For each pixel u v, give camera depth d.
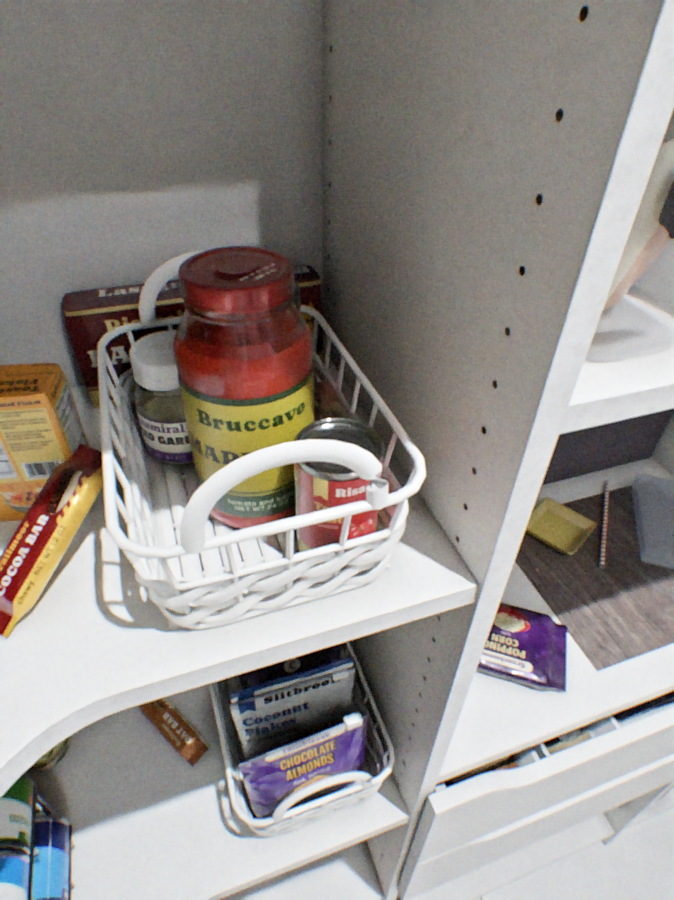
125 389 0.461
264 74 0.438
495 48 0.252
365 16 0.363
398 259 0.389
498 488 0.325
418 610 0.366
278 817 0.576
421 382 0.394
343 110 0.428
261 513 0.382
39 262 0.468
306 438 0.342
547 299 0.253
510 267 0.274
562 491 0.938
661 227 0.277
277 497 0.378
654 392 0.301
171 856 0.628
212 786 0.683
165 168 0.456
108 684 0.316
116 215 0.465
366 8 0.360
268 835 0.630
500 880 1.263
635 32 0.186
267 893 0.912
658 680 0.685
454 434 0.363
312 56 0.441
